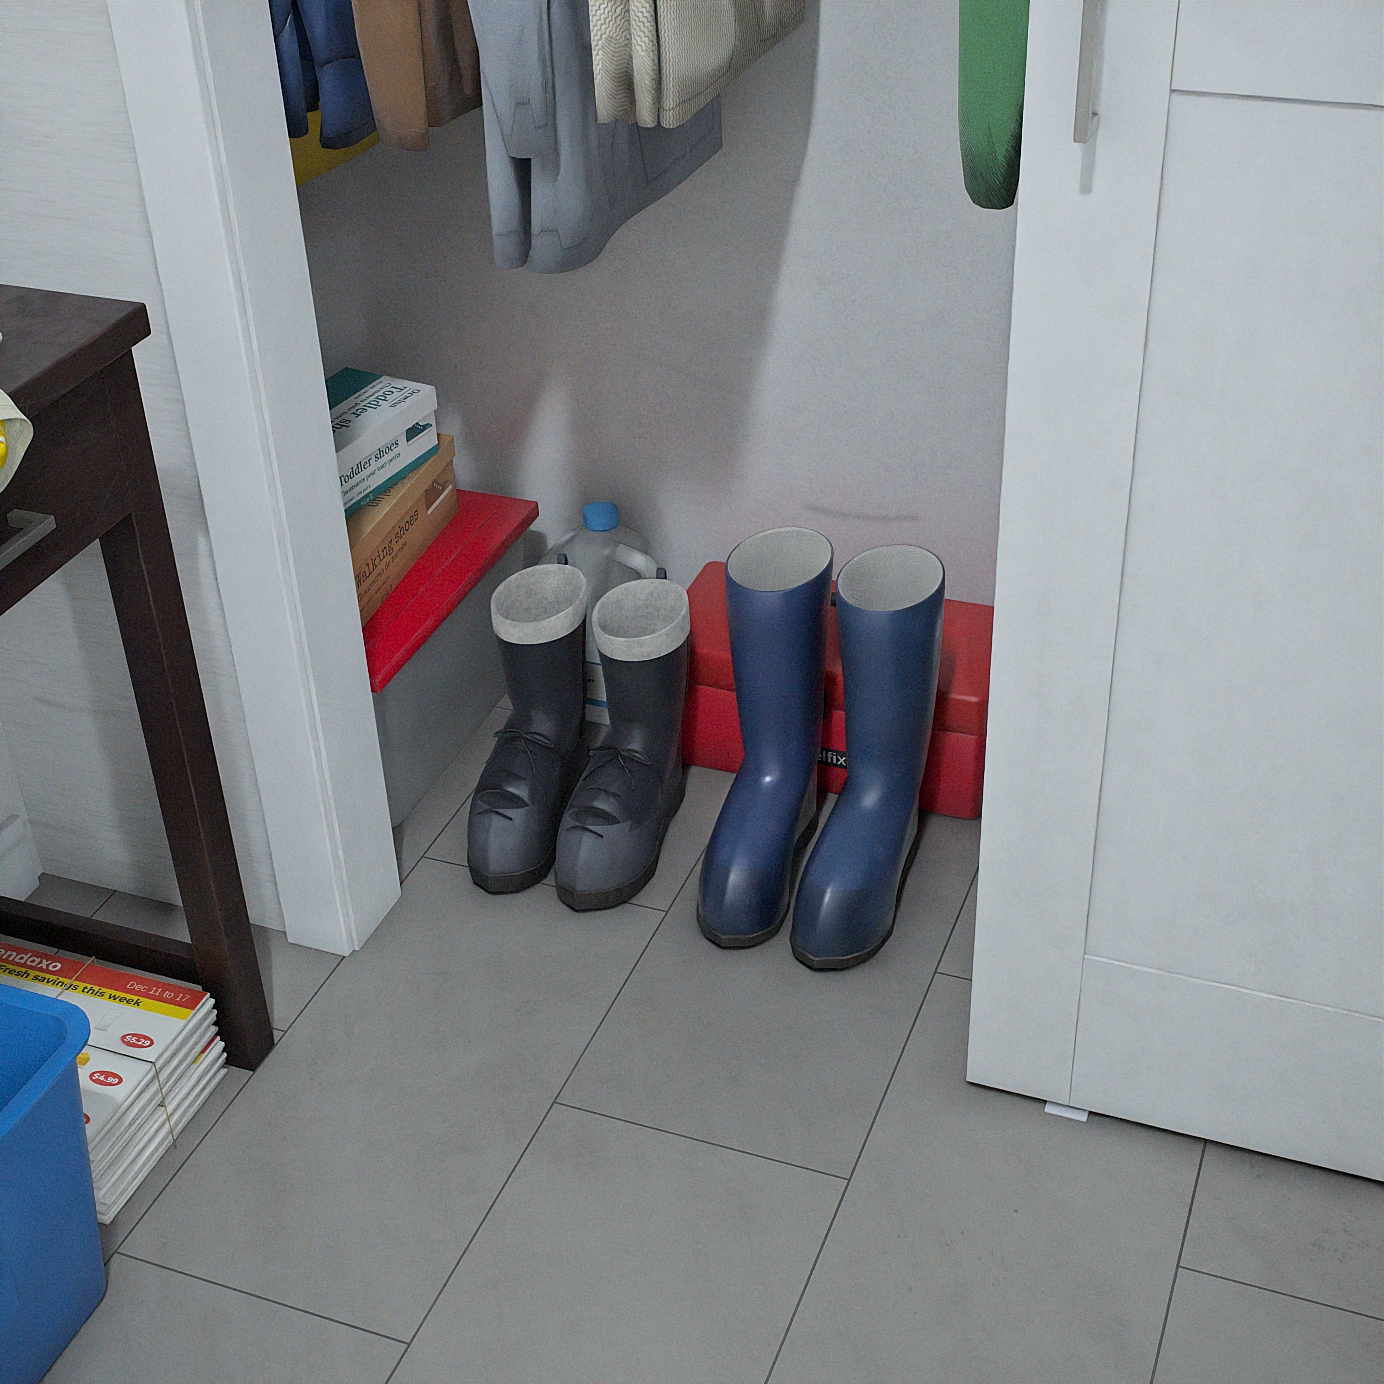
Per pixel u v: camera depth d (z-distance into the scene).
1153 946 1.751
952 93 2.055
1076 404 1.497
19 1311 1.617
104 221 1.727
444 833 2.289
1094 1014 1.812
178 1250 1.792
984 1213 1.795
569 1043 1.995
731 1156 1.862
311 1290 1.749
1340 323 1.395
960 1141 1.868
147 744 1.771
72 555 1.558
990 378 2.212
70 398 1.522
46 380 1.470
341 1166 1.869
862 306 2.222
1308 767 1.596
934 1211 1.799
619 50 1.623
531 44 1.628
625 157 1.878
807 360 2.283
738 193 2.203
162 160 1.651
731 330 2.299
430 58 1.700
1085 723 1.647
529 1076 1.959
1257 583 1.526
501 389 2.461
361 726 2.041
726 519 2.442
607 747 2.202
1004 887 1.771
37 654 2.061
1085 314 1.456
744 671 2.082
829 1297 1.723
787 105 2.128
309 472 1.857
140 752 2.084
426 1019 2.032
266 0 1.659
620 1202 1.820
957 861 2.214
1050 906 1.764
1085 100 1.337
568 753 2.277
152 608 1.676
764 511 2.415
